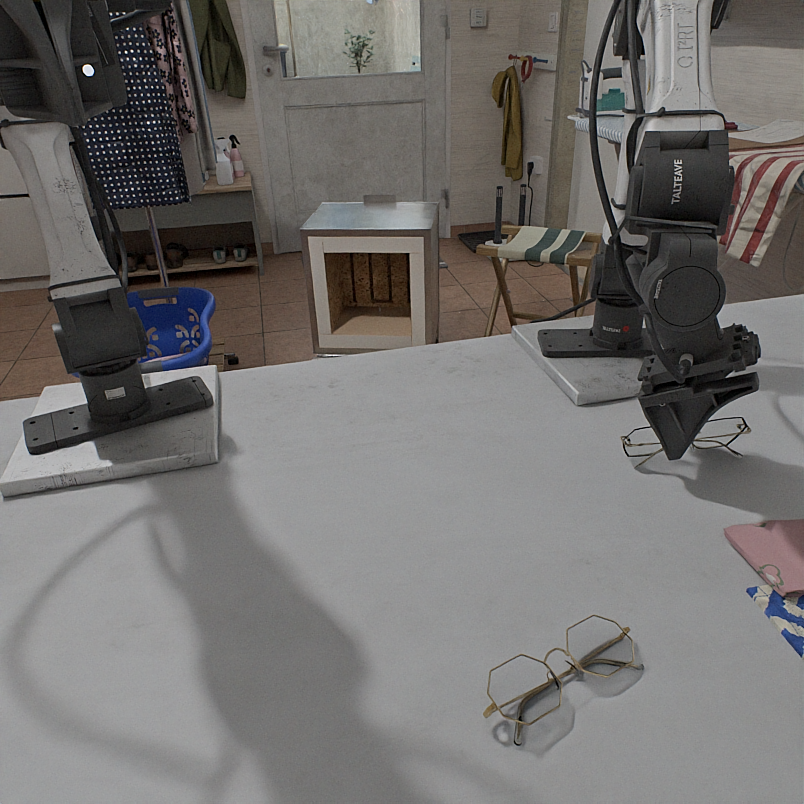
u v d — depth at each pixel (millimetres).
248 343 2796
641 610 522
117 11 376
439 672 478
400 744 432
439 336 2798
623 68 730
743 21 1971
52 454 707
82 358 678
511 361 903
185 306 2279
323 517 631
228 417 798
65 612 539
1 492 671
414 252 2144
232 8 3247
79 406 775
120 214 3251
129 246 3680
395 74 3531
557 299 3118
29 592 560
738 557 569
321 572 569
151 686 476
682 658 483
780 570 537
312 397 834
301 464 708
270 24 3298
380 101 3580
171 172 1861
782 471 672
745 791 401
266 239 3818
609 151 3436
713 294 517
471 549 587
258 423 784
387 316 2447
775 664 477
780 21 1838
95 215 1521
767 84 1911
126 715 457
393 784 410
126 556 594
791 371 854
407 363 908
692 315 526
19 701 470
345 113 3579
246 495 665
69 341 662
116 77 369
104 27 357
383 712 453
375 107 3596
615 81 3271
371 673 480
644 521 613
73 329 663
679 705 451
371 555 585
